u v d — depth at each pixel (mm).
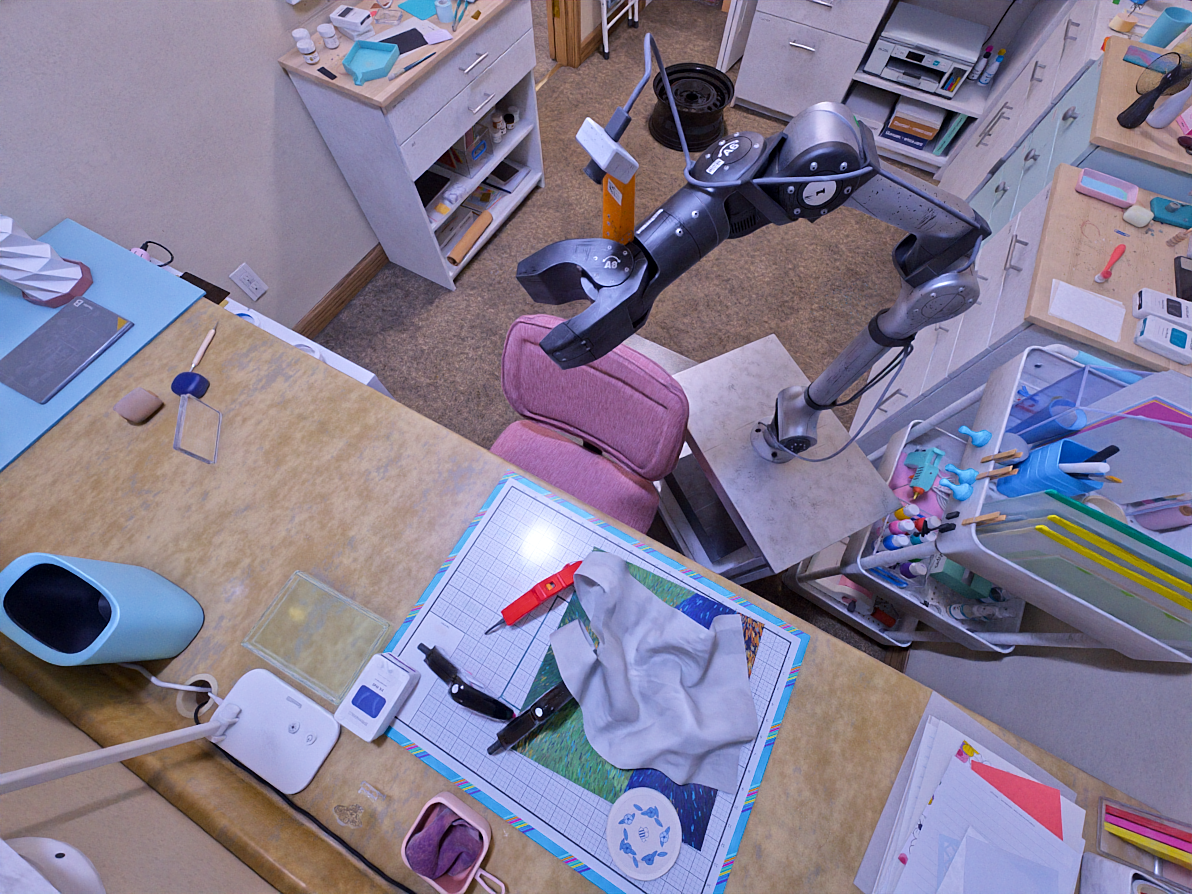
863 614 1345
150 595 656
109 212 1106
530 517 789
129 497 795
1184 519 744
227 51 1164
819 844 624
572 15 2313
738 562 1332
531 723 619
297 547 767
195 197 1246
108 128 1039
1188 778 641
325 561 759
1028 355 870
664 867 599
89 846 461
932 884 593
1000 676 995
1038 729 866
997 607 1039
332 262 1723
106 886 436
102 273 980
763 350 1000
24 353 887
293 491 805
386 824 623
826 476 886
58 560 614
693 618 726
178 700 674
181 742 580
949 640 1080
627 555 767
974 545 706
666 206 407
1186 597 566
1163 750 681
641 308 442
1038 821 622
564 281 445
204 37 1113
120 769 566
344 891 554
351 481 814
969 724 683
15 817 449
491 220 1929
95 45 966
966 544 719
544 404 1037
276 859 544
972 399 972
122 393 874
